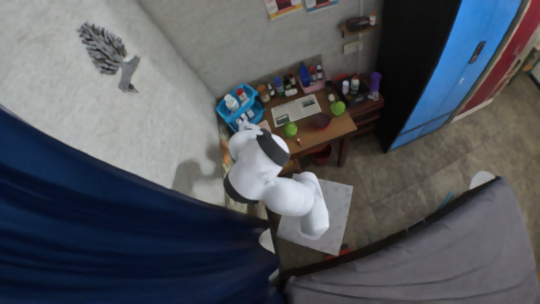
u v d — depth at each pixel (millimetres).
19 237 106
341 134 1123
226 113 1302
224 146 1245
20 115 154
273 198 446
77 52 310
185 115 888
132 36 573
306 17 971
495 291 351
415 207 1317
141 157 522
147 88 632
